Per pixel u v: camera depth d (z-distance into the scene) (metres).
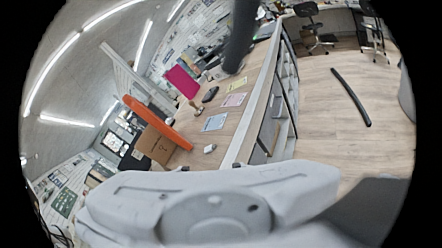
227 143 0.311
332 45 1.077
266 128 0.419
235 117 0.357
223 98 0.489
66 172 1.124
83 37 0.458
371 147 0.380
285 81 0.823
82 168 1.938
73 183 1.151
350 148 0.544
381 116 0.334
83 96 1.353
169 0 1.298
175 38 3.126
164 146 0.469
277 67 0.707
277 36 0.646
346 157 0.545
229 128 0.344
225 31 2.447
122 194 0.057
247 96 0.384
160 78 5.369
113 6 0.484
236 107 0.386
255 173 0.091
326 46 1.236
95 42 0.755
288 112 0.728
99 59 1.166
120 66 1.253
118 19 0.797
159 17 1.724
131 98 0.259
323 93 0.966
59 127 0.827
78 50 0.527
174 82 0.700
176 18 2.404
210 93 0.576
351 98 0.673
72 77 0.721
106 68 1.631
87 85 1.297
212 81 0.760
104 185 0.058
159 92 1.768
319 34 1.367
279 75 0.640
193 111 0.628
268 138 0.432
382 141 0.289
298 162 0.099
